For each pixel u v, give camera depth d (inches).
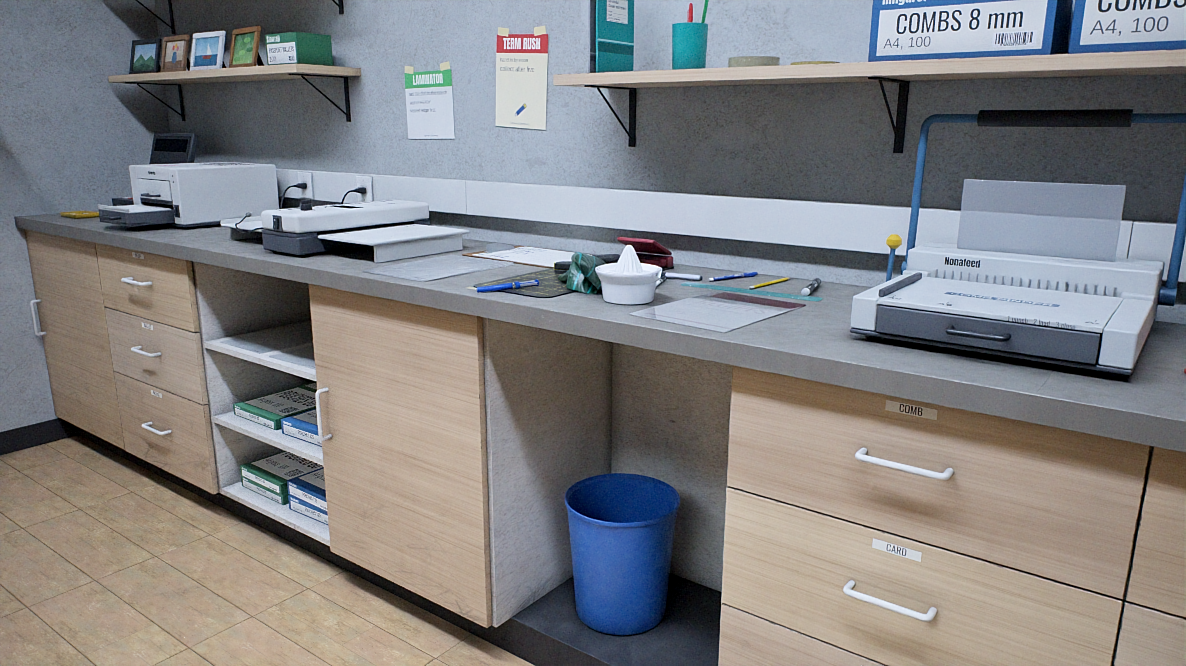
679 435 82.02
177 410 105.14
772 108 74.69
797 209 73.65
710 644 74.37
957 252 60.26
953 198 67.01
